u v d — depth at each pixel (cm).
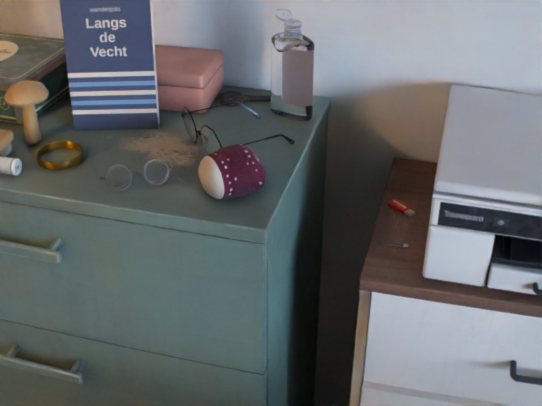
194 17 137.5
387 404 121.9
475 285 108.2
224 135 124.6
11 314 125.0
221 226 103.8
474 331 110.3
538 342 108.5
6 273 120.3
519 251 105.4
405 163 138.0
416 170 135.9
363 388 121.4
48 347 126.8
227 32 137.4
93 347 123.7
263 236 102.9
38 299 121.4
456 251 105.8
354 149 142.9
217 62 134.1
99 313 119.3
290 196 116.4
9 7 145.9
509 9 122.5
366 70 134.5
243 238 103.9
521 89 128.8
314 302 154.9
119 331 120.2
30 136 120.9
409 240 118.2
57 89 134.5
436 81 132.2
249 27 135.9
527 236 101.7
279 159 118.2
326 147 142.1
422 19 127.2
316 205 140.4
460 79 130.8
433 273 108.6
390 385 121.7
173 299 113.7
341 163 145.1
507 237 109.0
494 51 126.8
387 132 139.5
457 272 107.5
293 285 129.4
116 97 123.1
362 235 152.1
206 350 117.3
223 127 127.0
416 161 138.6
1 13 147.0
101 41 118.1
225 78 142.2
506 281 105.5
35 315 123.5
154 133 125.1
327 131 140.7
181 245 108.1
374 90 136.0
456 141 111.0
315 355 167.7
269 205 107.4
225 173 104.7
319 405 177.9
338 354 169.4
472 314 108.9
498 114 118.7
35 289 120.4
